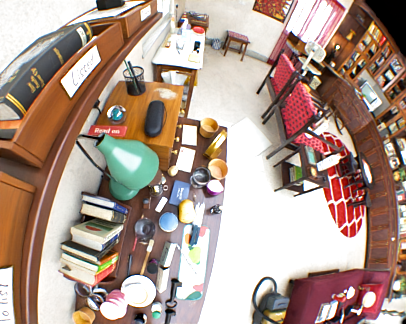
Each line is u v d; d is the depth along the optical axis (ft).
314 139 3.889
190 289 1.897
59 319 1.385
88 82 0.555
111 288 1.896
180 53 3.327
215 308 3.802
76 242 1.462
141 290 1.741
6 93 0.294
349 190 4.807
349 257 3.829
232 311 3.740
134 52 2.226
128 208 2.050
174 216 1.989
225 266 4.185
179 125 2.396
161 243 2.090
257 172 5.021
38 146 0.411
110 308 1.454
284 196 4.776
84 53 0.438
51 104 0.406
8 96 0.293
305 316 2.362
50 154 0.471
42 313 1.077
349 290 2.236
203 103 5.853
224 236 4.442
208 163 2.419
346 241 4.096
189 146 2.500
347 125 5.863
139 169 1.195
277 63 4.193
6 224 0.309
